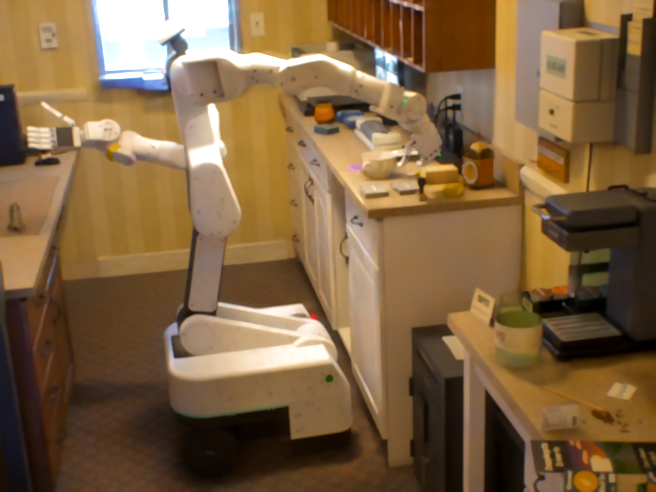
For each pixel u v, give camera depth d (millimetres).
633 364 1841
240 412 3117
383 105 2772
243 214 5117
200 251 3134
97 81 4773
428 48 3062
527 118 2705
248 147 5009
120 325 4448
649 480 1354
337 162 3475
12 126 4209
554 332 1893
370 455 3278
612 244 1796
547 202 1861
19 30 4636
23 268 2947
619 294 1908
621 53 2190
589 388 1756
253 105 4946
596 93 2248
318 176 4008
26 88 4724
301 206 4644
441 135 3454
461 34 3067
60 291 3600
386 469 3191
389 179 3218
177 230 5081
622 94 2190
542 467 1512
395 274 2990
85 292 4873
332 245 3909
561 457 1537
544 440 1589
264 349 3224
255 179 5069
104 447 3404
